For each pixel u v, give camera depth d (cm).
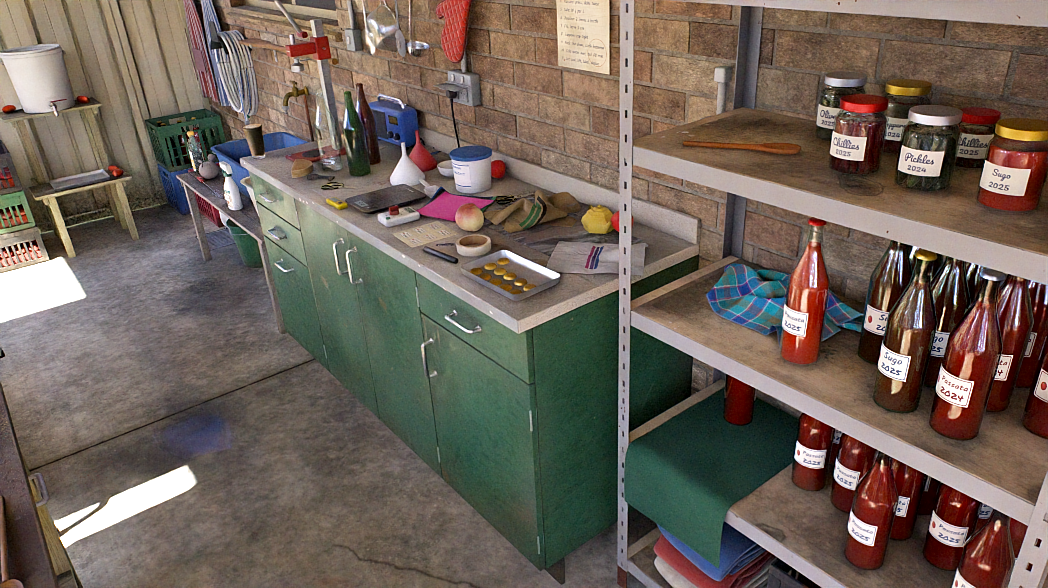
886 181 125.9
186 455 274.7
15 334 365.3
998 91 132.4
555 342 177.5
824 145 145.3
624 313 171.3
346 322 265.0
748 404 187.3
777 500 166.6
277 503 249.5
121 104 491.3
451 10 244.9
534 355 174.6
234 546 233.3
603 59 205.8
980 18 95.4
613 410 201.0
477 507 225.4
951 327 131.1
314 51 275.8
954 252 107.5
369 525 238.3
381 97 318.7
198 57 485.4
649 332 166.6
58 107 439.6
